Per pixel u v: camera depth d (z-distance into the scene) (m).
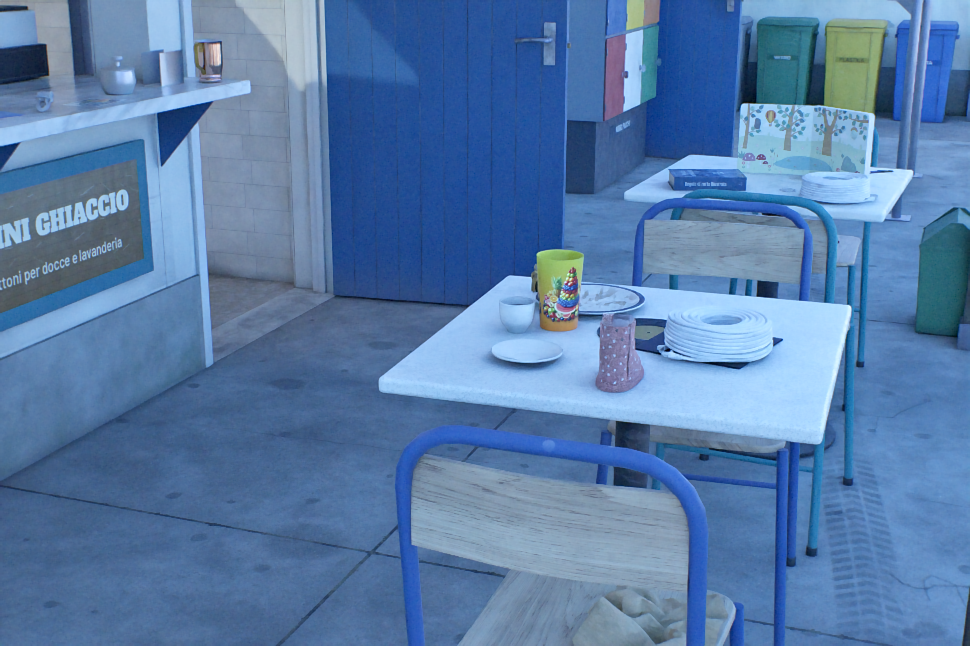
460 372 1.993
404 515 1.574
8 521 3.183
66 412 3.643
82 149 3.604
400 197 4.956
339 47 4.847
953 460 3.575
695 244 2.821
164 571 2.937
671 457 3.587
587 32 6.930
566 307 2.185
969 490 3.382
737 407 1.850
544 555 1.505
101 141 3.679
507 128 4.774
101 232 3.675
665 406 1.853
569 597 1.901
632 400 1.876
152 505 3.275
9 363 3.399
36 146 3.425
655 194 3.363
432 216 4.946
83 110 3.219
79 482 3.409
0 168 3.095
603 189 7.328
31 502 3.289
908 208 6.853
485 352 2.088
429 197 4.927
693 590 1.470
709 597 1.759
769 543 3.084
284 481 3.421
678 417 1.832
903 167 6.516
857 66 10.042
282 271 5.354
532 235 4.868
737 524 3.182
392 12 4.758
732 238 2.798
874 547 3.066
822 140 3.564
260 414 3.894
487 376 1.975
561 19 4.611
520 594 1.909
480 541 1.537
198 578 2.906
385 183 4.955
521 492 1.493
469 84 4.763
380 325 4.780
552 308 2.187
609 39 6.947
